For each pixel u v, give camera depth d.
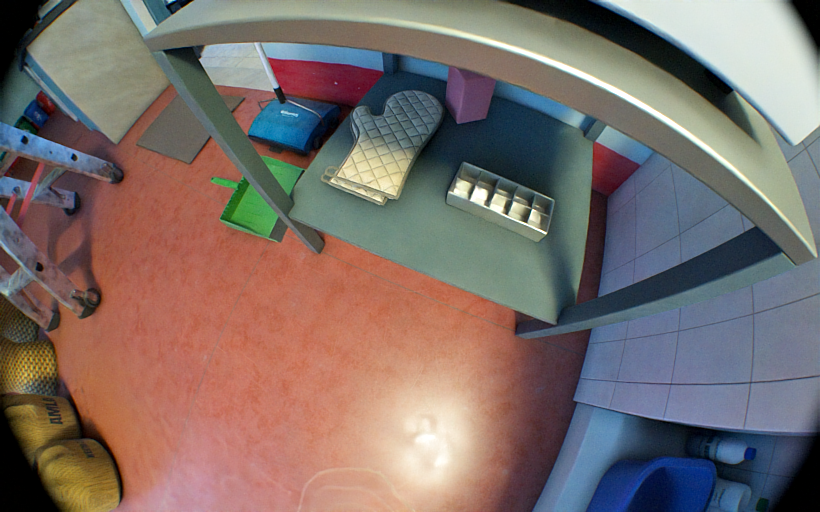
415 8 0.106
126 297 0.617
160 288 0.638
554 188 0.524
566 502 0.386
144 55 0.831
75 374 0.477
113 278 0.639
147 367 0.540
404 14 0.102
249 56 1.114
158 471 0.416
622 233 0.625
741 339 0.193
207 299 0.634
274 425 0.521
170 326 0.596
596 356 0.543
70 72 0.479
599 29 0.112
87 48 0.503
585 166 0.551
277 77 0.878
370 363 0.591
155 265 0.666
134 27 0.683
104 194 0.787
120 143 0.918
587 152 0.569
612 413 0.463
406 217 0.492
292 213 0.495
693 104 0.091
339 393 0.562
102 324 0.571
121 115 0.871
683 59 0.117
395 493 0.470
